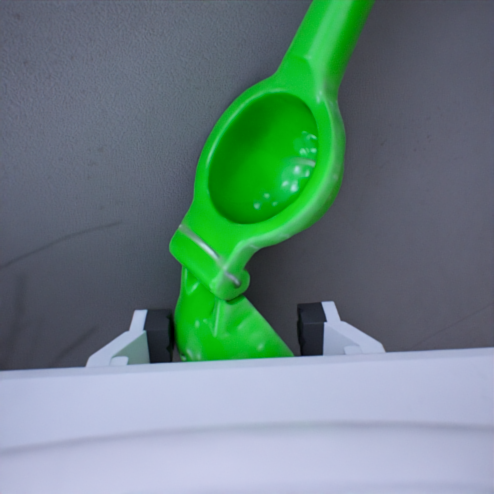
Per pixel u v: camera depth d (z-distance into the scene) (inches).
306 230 9.86
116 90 7.56
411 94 9.12
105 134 7.82
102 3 6.97
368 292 11.17
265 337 7.69
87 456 1.97
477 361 6.66
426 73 9.01
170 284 9.50
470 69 9.24
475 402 6.04
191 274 8.14
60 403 6.17
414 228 10.68
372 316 11.58
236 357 7.71
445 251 11.29
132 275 9.16
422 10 8.42
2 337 8.96
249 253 7.16
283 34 7.92
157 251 9.08
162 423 5.86
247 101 7.80
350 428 2.08
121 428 5.81
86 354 9.68
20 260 8.38
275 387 6.32
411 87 9.05
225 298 7.32
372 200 9.99
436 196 10.44
